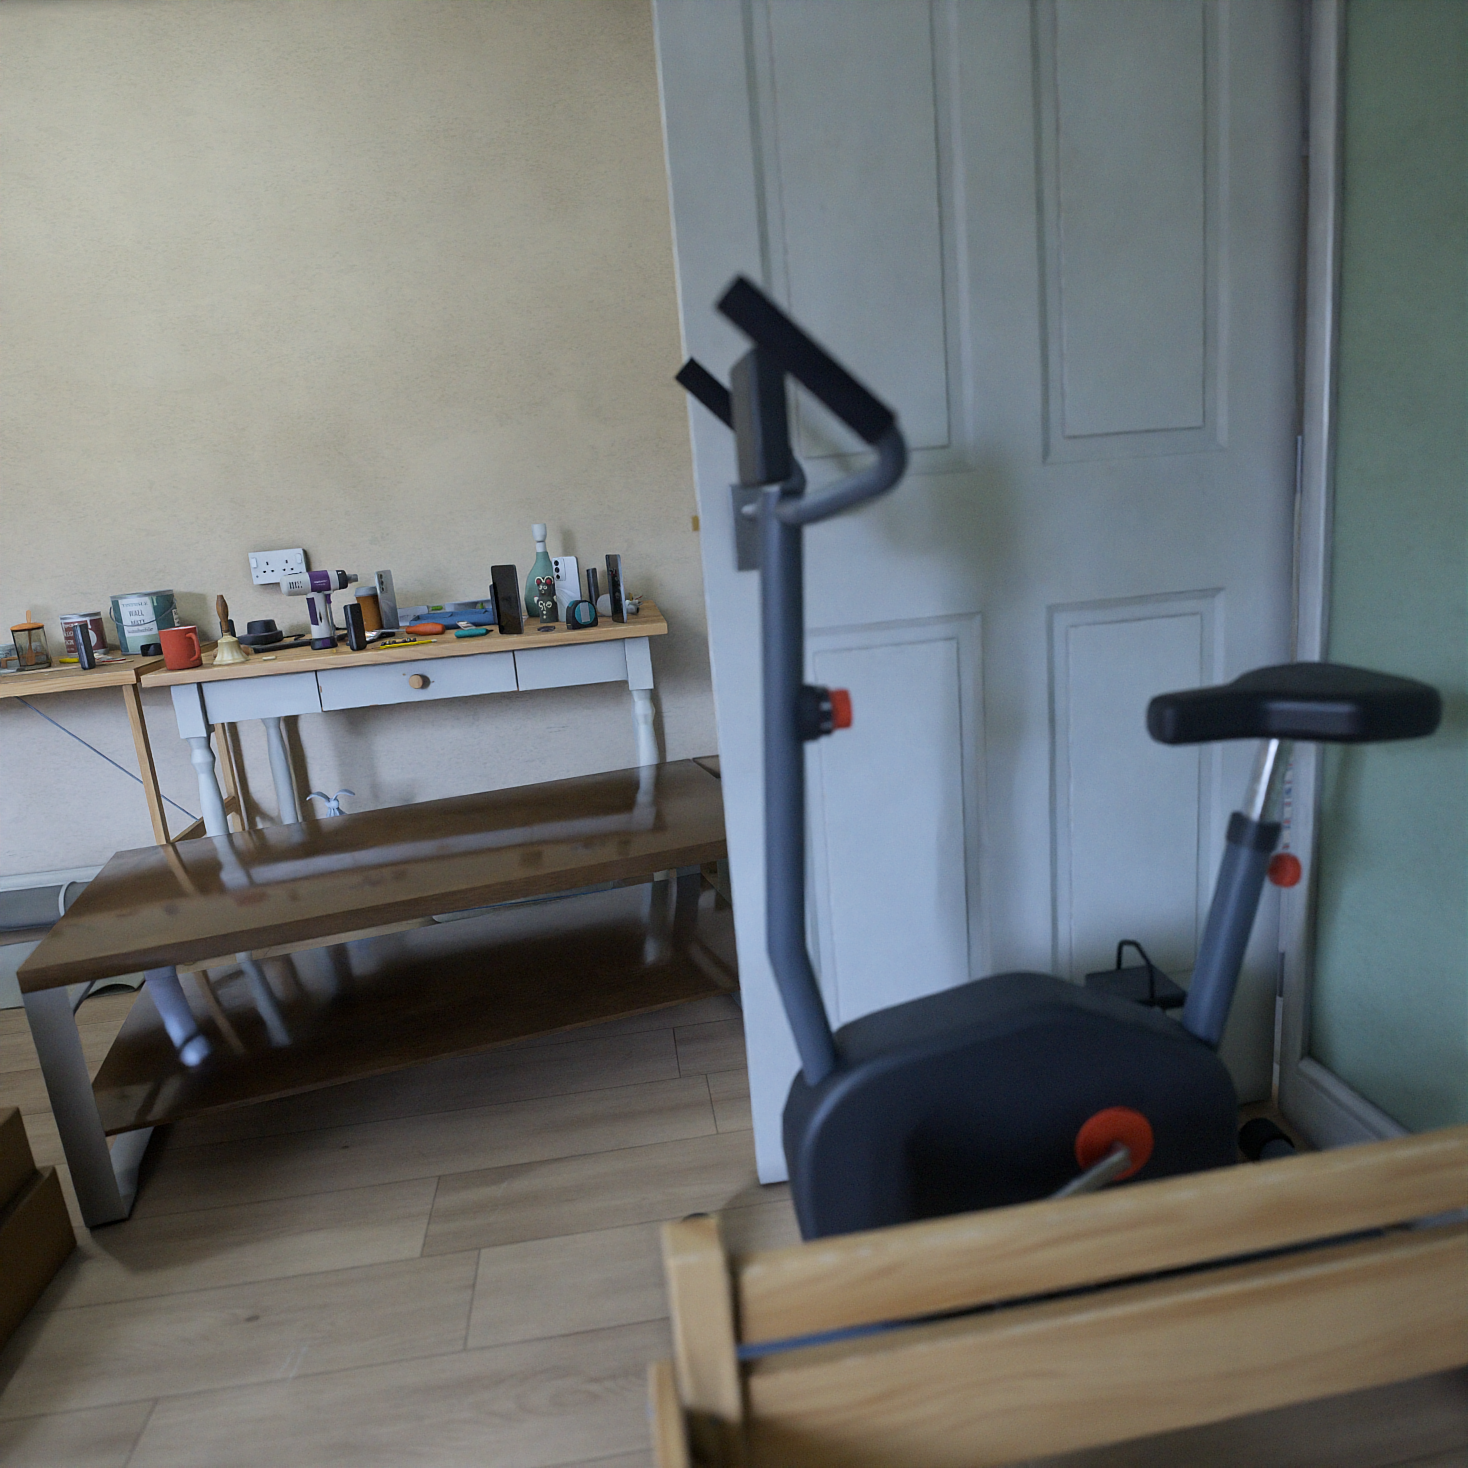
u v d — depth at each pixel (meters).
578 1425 1.149
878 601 1.363
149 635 2.676
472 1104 1.819
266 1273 1.432
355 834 1.987
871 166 1.250
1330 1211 0.834
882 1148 1.075
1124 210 1.300
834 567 1.346
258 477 2.840
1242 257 1.331
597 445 2.942
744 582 1.335
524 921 2.213
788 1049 1.485
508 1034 1.729
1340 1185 0.830
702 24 1.190
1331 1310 0.858
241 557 2.878
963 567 1.369
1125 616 1.420
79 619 2.686
